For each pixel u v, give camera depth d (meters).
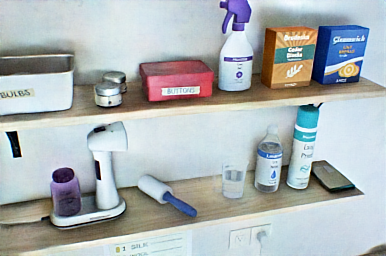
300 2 1.075
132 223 1.009
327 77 1.031
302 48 0.973
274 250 1.472
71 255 1.214
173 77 0.876
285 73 0.988
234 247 1.395
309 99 0.952
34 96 0.793
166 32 1.004
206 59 1.067
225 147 1.208
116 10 0.946
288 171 1.185
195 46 1.042
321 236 1.516
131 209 1.064
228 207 1.082
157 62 0.967
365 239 1.603
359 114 1.308
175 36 1.015
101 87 0.842
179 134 1.142
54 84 0.793
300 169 1.143
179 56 1.041
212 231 1.341
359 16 1.148
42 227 0.987
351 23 1.150
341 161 1.376
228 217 1.042
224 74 0.956
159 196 1.064
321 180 1.197
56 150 1.054
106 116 0.820
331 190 1.162
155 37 1.001
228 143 1.205
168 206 1.080
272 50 0.962
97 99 0.847
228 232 1.364
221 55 0.944
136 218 1.028
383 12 1.166
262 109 1.188
